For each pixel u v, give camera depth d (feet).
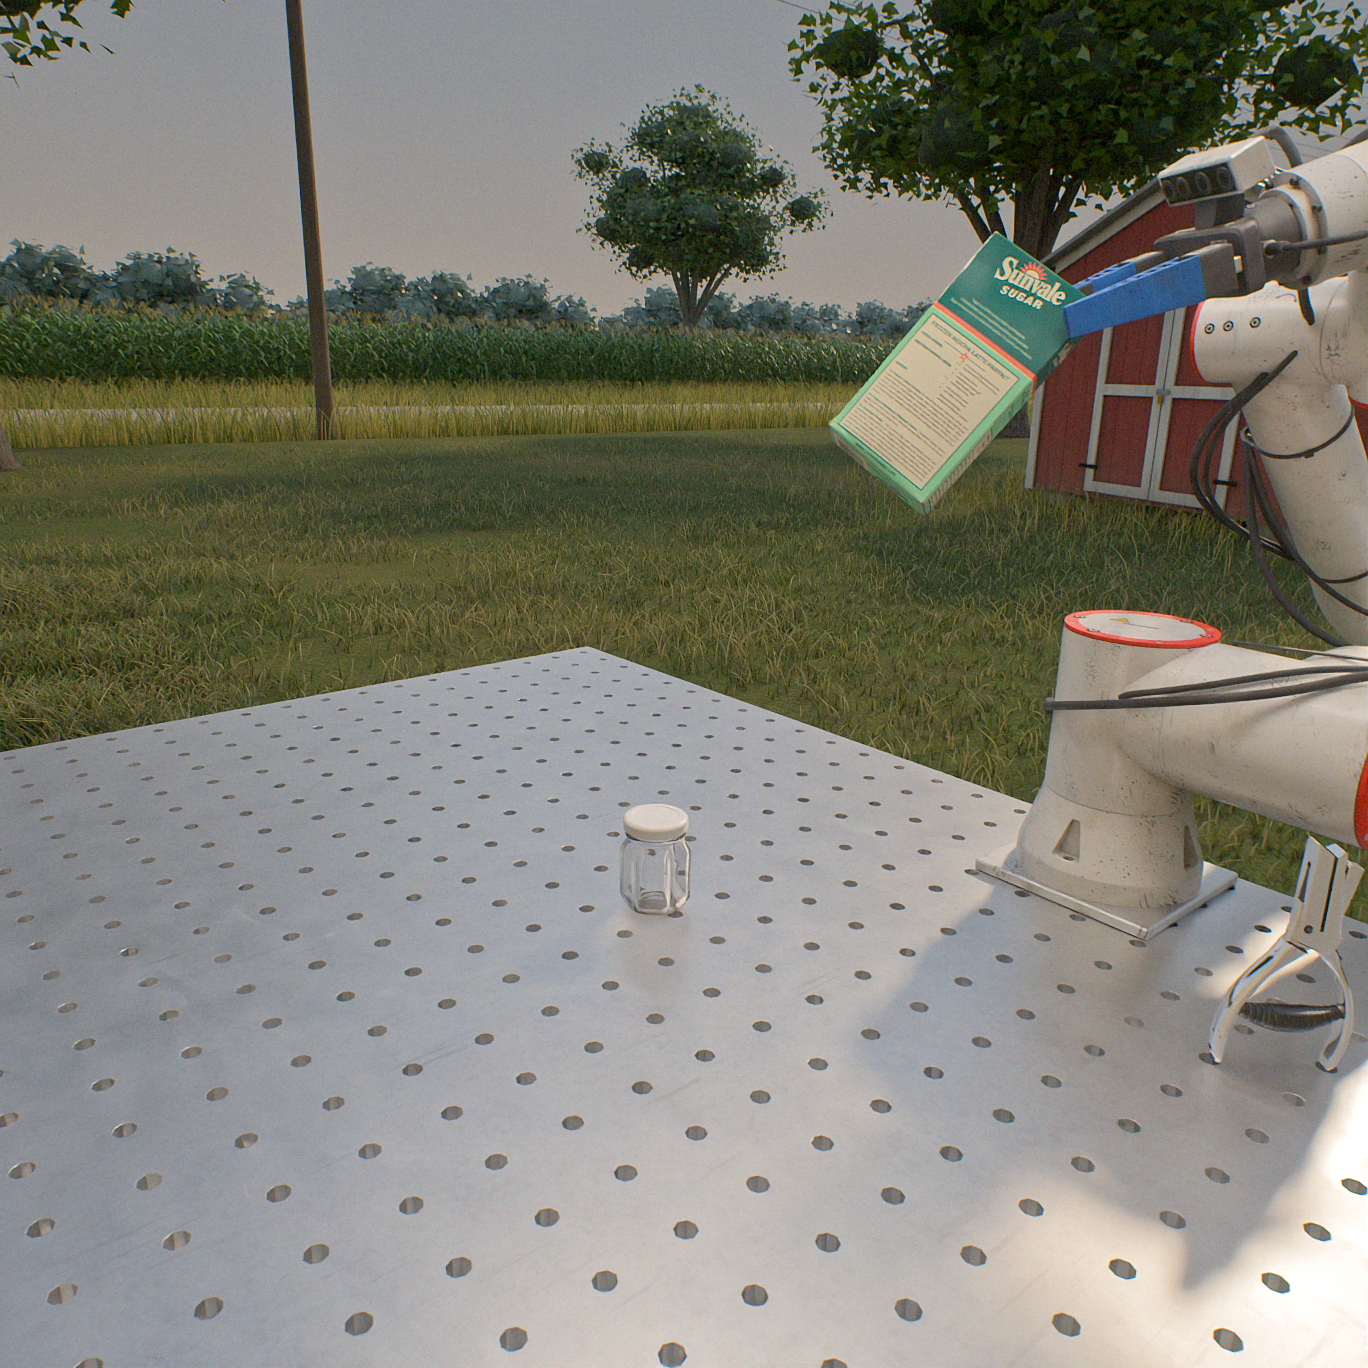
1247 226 2.224
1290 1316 1.608
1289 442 2.955
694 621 15.780
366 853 3.082
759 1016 2.329
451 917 2.723
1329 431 2.918
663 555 21.940
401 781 3.600
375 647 14.450
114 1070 2.116
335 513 28.602
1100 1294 1.640
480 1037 2.253
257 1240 1.714
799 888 2.907
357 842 3.138
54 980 2.418
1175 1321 1.596
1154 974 2.519
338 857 3.041
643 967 2.511
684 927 2.694
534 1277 1.653
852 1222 1.771
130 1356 1.511
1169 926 2.778
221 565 20.862
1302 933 2.078
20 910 2.720
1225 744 2.467
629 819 2.692
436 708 4.367
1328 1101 2.087
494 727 4.151
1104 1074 2.156
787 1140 1.956
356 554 22.755
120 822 3.266
